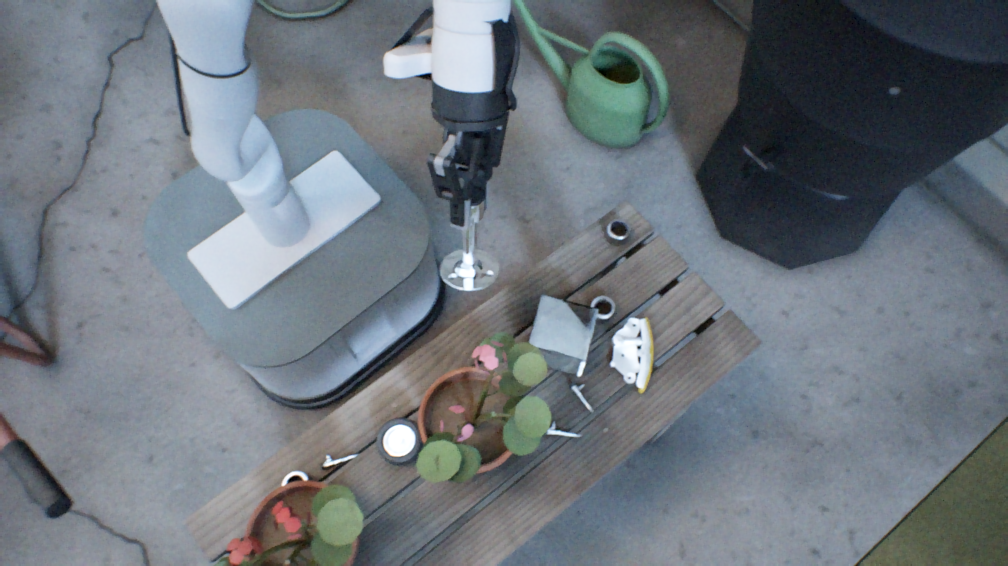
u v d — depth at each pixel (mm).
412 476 988
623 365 1039
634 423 1016
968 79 1056
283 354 1324
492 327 1067
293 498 890
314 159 1474
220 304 1358
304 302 1361
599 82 1683
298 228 1361
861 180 1348
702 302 1083
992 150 1602
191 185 1450
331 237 1404
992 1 947
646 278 1097
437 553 952
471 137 723
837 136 1242
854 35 1080
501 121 711
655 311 1077
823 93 1196
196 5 713
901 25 1019
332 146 1485
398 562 948
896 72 1083
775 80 1267
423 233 1415
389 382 1036
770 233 1647
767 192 1549
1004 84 1070
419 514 970
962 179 1697
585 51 1704
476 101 684
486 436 919
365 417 1017
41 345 1625
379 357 1588
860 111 1177
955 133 1182
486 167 779
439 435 827
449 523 966
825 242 1634
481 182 794
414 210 1433
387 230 1416
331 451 1000
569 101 1817
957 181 1711
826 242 1635
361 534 960
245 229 1404
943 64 1039
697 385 1037
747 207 1617
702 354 1054
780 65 1246
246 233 1401
